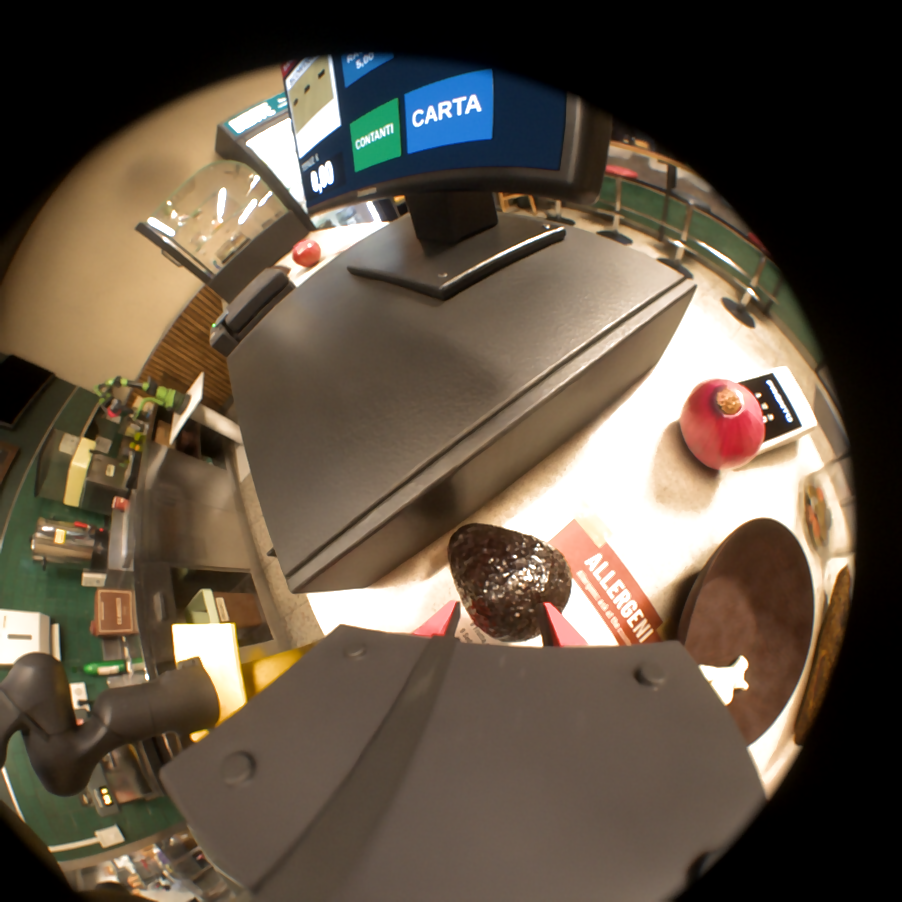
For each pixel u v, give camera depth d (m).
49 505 0.786
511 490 0.188
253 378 0.227
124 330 1.169
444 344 0.127
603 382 0.109
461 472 0.117
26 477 0.652
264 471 0.176
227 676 0.375
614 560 0.141
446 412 0.119
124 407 0.879
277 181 0.615
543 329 0.100
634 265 0.069
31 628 0.436
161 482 1.150
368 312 0.167
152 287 1.048
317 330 0.193
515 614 0.111
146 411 1.516
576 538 0.158
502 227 0.112
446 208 0.101
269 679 0.532
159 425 1.502
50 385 0.886
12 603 0.411
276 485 0.166
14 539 0.514
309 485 0.151
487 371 0.112
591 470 0.159
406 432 0.127
